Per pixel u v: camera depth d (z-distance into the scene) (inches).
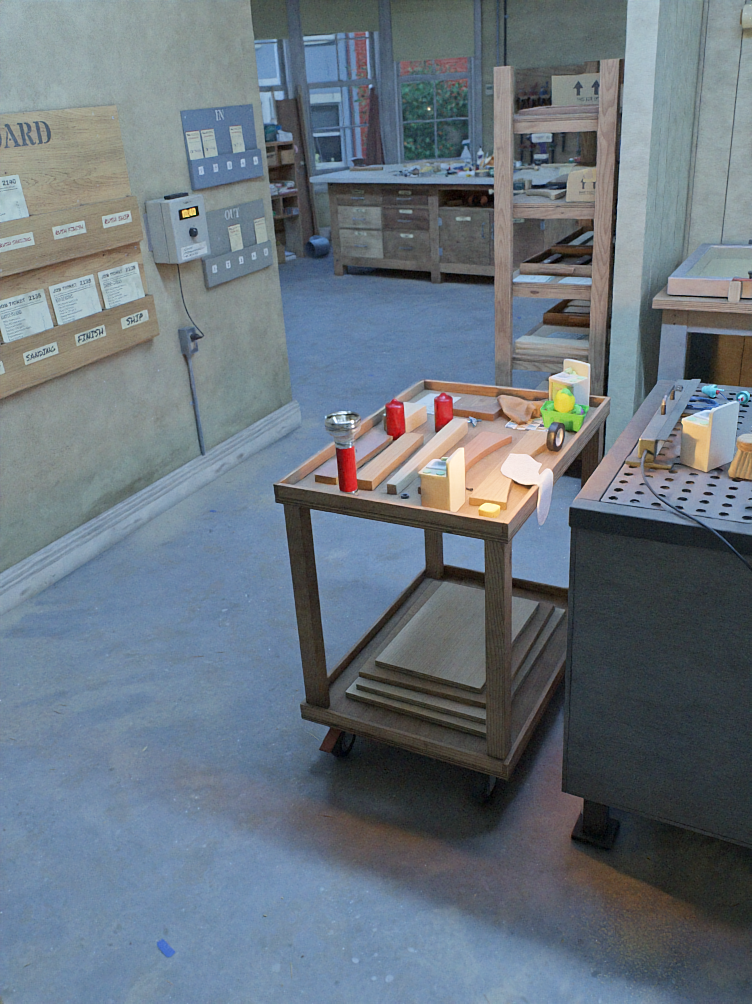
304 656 87.49
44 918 77.02
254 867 80.65
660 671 68.97
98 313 128.63
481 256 286.32
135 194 134.49
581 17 353.30
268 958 72.17
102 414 135.23
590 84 138.20
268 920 75.45
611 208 126.59
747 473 68.59
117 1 125.88
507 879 77.76
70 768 94.06
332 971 70.77
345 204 308.13
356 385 205.53
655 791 73.87
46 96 117.68
